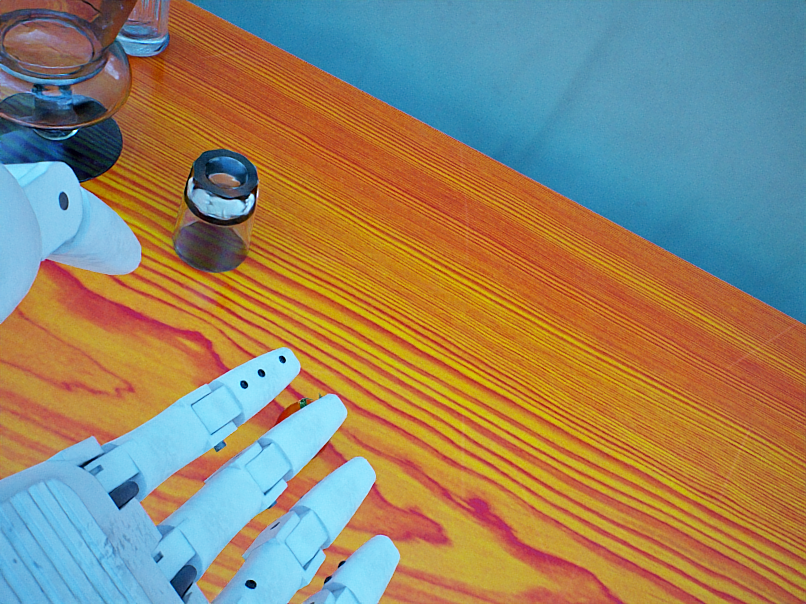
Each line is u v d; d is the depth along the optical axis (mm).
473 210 512
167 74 475
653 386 477
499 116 603
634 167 602
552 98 574
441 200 505
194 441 149
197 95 474
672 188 606
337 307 415
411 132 538
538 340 461
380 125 529
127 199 403
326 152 489
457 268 472
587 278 516
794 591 420
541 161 626
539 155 622
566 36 530
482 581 350
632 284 532
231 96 486
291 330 394
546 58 549
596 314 497
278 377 183
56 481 90
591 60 539
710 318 545
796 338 574
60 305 351
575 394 446
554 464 408
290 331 393
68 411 322
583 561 378
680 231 639
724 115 540
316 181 469
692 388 491
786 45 485
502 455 399
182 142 445
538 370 446
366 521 346
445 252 476
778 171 562
